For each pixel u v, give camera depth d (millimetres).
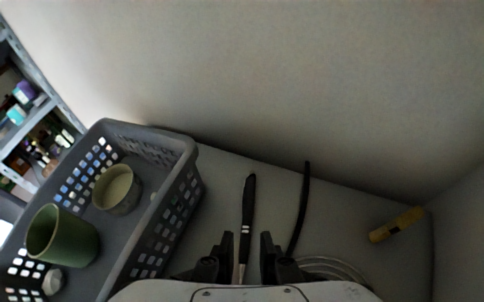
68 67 344
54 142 989
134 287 51
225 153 273
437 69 89
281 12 117
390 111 136
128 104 347
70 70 352
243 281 164
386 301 126
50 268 169
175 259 184
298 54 140
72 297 147
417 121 127
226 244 106
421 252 145
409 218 126
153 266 157
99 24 192
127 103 346
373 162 190
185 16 149
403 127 139
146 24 171
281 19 122
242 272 163
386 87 123
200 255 185
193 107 261
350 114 161
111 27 191
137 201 229
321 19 109
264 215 208
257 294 53
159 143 205
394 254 153
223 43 160
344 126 174
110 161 295
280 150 253
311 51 133
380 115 144
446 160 134
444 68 85
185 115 287
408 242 157
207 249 189
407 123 134
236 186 236
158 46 192
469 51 66
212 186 240
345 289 51
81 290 154
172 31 168
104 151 254
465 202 120
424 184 171
